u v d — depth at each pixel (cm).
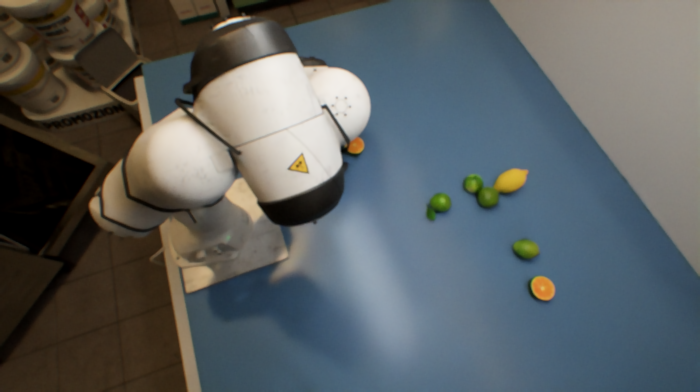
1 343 149.4
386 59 110.7
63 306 165.6
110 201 47.4
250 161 31.0
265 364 75.9
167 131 30.9
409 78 107.8
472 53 112.1
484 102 104.5
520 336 78.8
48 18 151.3
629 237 88.3
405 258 85.5
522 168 95.8
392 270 84.3
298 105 30.2
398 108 103.3
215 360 76.1
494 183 93.9
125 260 174.6
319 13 244.6
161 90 104.9
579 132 100.6
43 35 158.4
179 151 30.6
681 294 82.8
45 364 155.8
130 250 176.6
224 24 28.7
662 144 82.5
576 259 85.9
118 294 168.0
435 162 96.2
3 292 141.4
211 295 81.5
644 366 76.6
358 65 109.6
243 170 32.4
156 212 48.3
